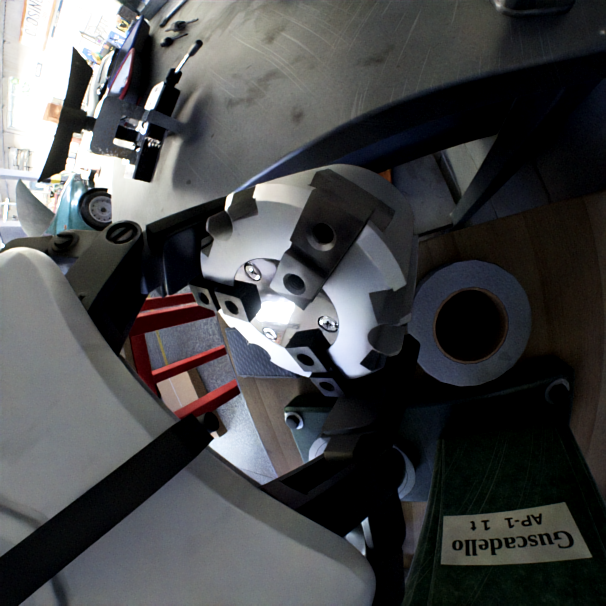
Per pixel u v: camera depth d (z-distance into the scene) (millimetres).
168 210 172
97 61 2584
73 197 1655
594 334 98
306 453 218
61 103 3283
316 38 86
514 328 106
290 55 96
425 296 133
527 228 124
